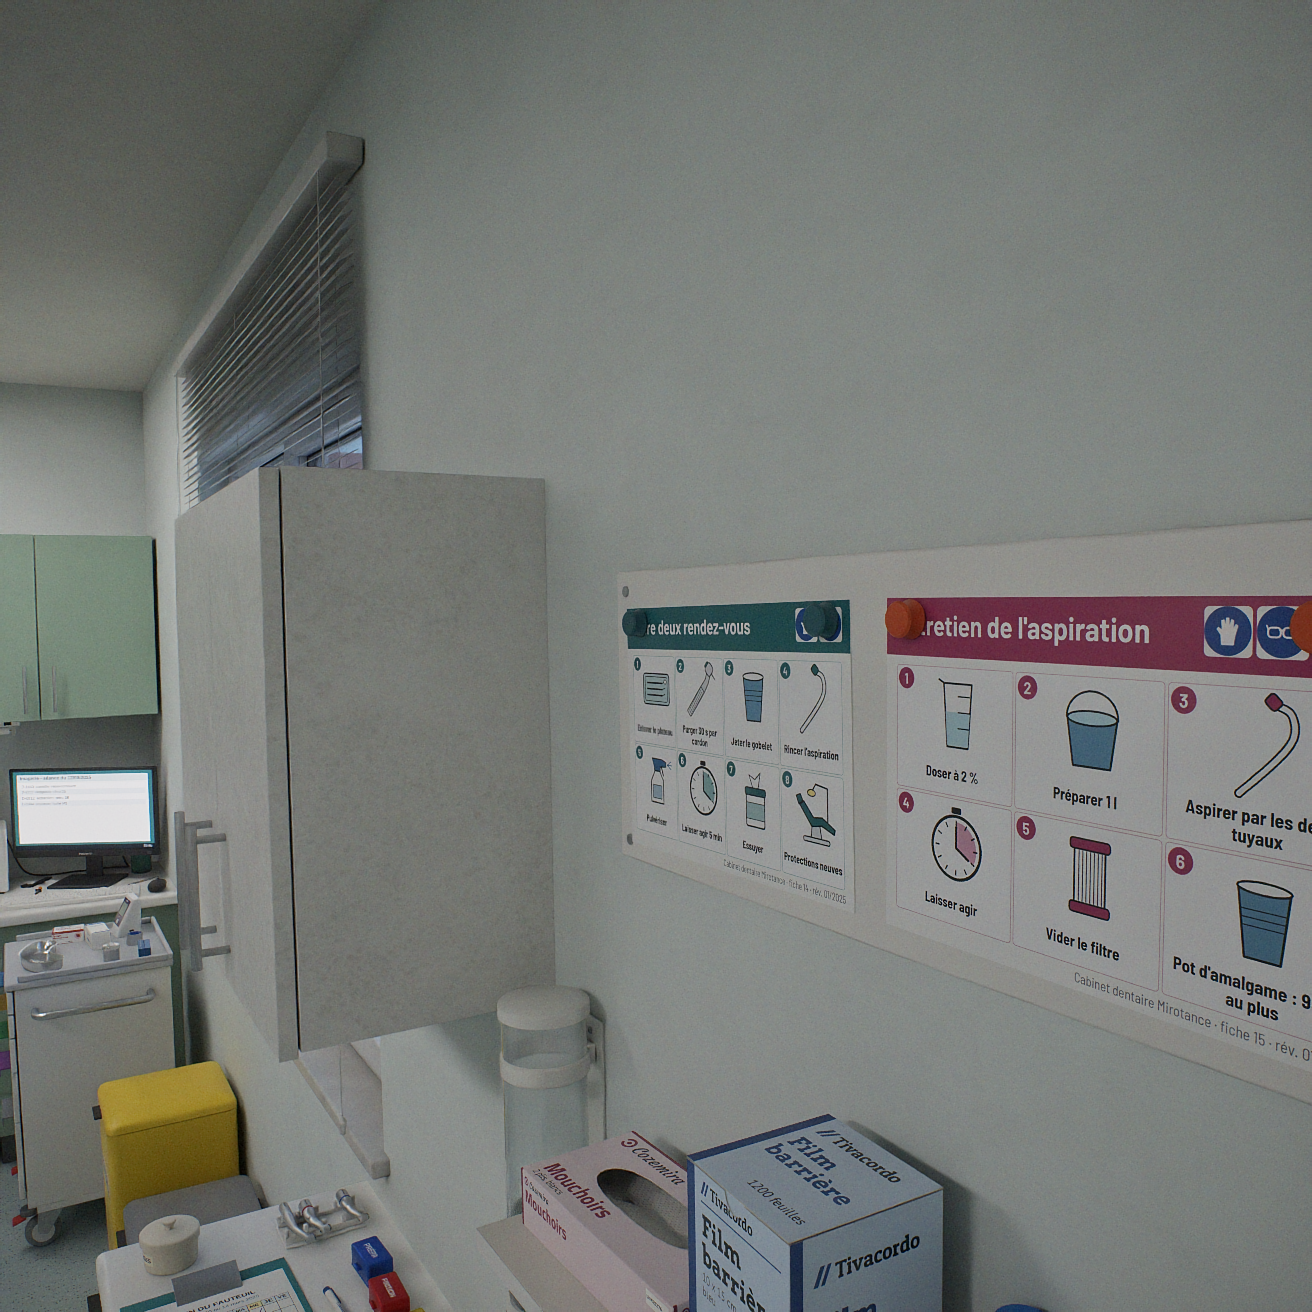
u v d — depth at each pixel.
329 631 1.021
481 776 1.105
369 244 1.628
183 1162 2.736
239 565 1.075
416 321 1.458
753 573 0.808
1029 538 0.605
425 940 1.078
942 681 0.648
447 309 1.358
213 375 2.715
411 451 1.492
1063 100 0.573
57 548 3.799
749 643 0.813
